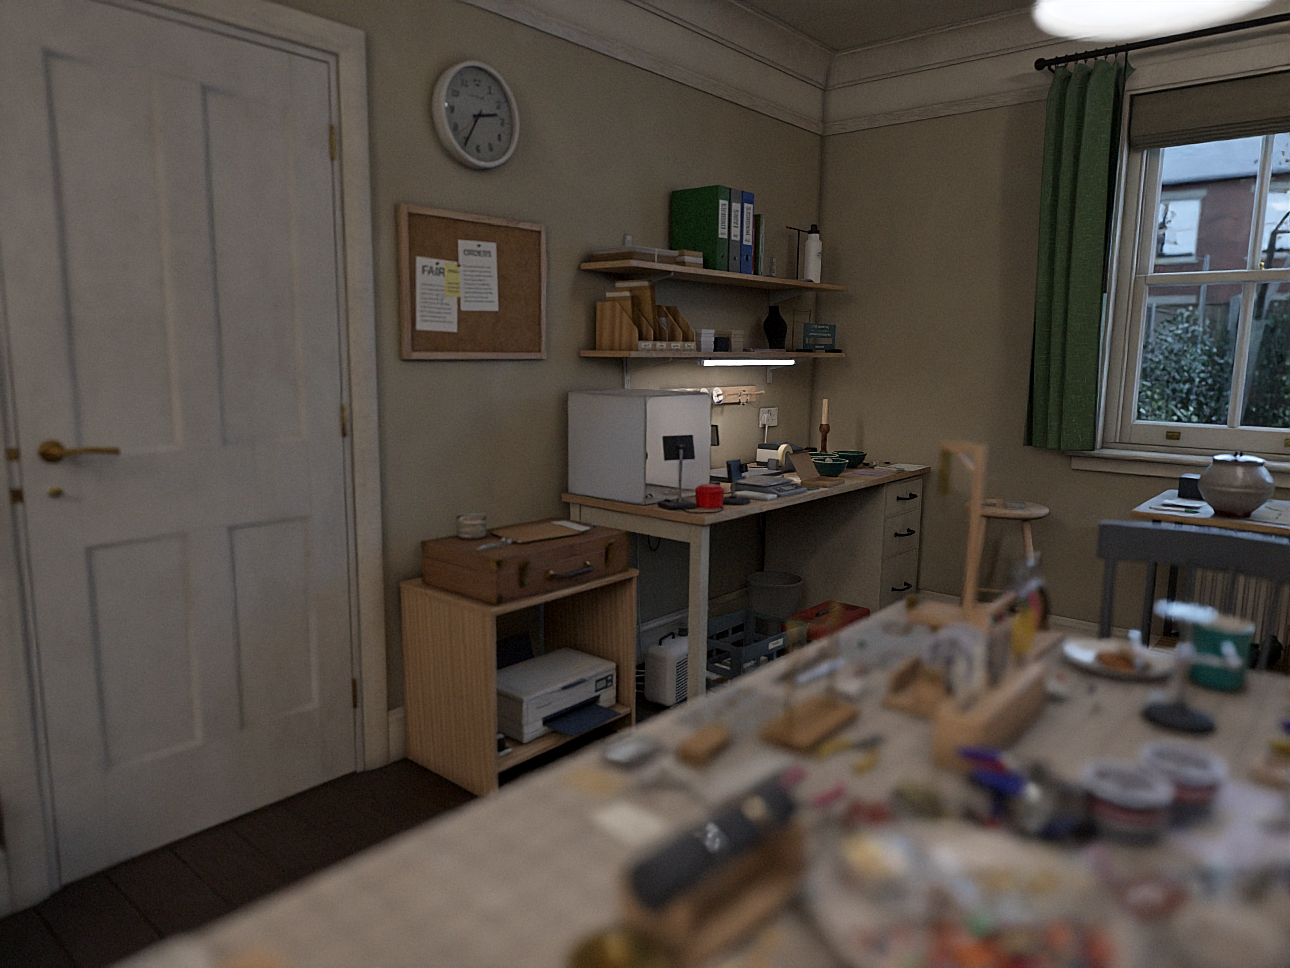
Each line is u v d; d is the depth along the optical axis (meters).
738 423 3.926
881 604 3.792
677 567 3.702
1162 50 3.265
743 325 3.873
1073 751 1.135
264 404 2.303
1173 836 0.935
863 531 3.784
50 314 1.910
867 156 4.061
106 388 2.019
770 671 1.405
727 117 3.627
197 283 2.132
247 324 2.247
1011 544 3.820
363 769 2.637
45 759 1.994
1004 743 1.124
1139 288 3.476
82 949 1.846
